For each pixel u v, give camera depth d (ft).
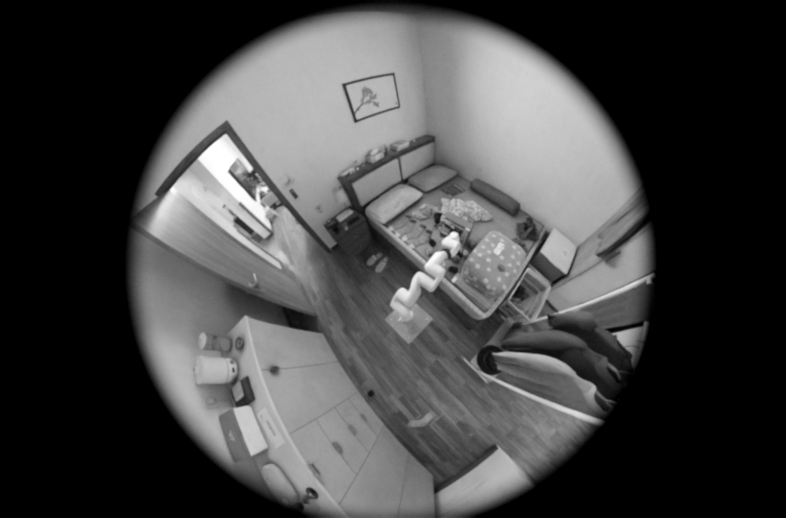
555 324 1.541
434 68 3.324
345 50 2.199
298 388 2.593
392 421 3.910
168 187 1.698
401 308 3.819
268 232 9.588
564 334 1.178
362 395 4.511
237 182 7.864
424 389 4.306
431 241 5.012
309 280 7.273
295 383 2.641
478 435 3.100
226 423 1.179
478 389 3.916
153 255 1.539
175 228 1.679
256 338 2.603
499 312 4.968
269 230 9.524
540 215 4.569
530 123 2.765
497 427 3.070
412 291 3.531
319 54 2.004
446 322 5.256
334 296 6.600
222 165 6.400
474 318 4.158
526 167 3.914
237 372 2.039
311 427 1.975
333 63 2.390
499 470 1.788
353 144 4.853
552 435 2.209
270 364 2.451
